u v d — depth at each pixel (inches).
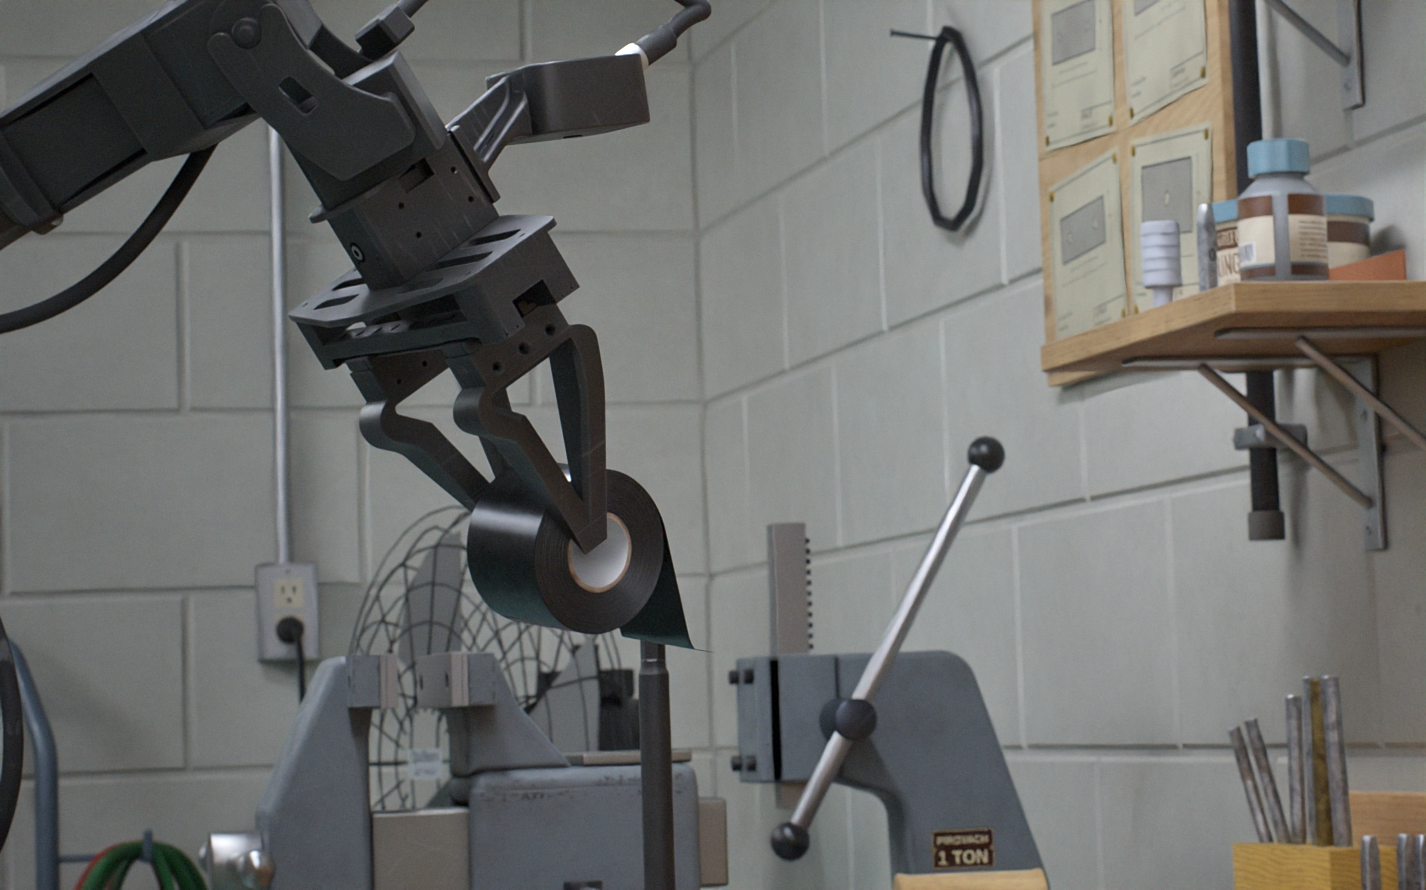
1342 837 95.88
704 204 181.09
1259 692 111.52
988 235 137.10
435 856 87.12
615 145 181.57
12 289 173.47
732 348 175.71
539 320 52.41
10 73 174.54
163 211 53.76
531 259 51.28
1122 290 121.15
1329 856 94.24
